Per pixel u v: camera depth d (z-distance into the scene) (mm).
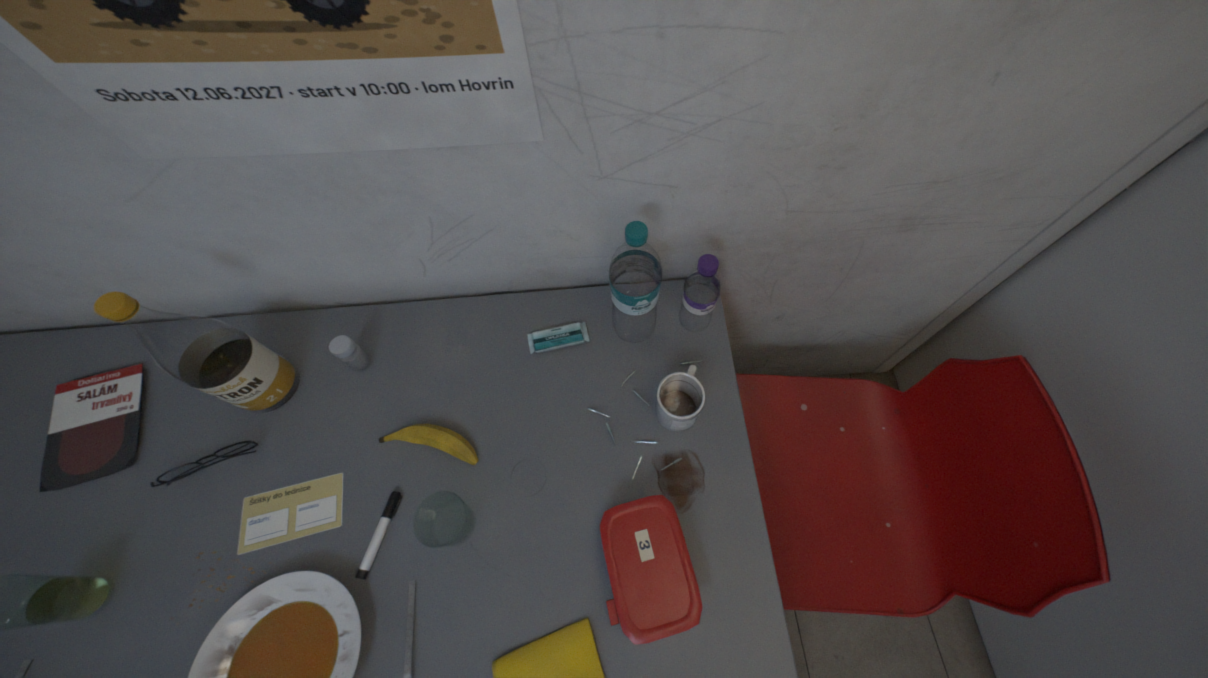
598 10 616
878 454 1265
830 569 1159
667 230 1000
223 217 878
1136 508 1053
